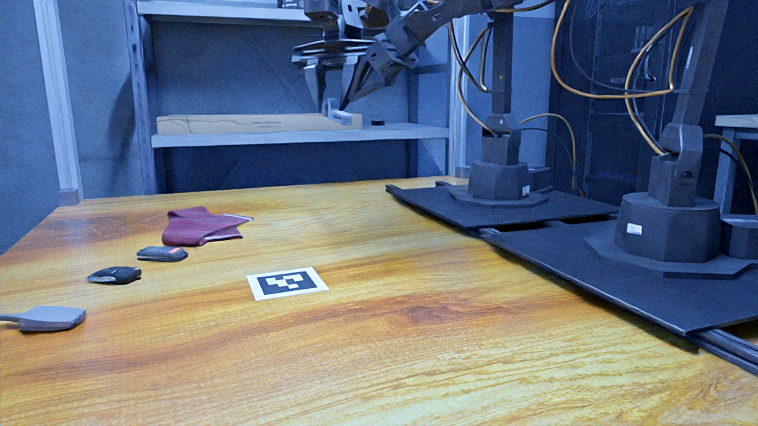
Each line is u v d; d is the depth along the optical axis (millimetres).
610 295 596
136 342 541
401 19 744
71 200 1207
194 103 1815
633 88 755
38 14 1144
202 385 461
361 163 2067
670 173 680
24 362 502
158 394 447
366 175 2085
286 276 735
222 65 1820
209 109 1836
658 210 683
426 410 423
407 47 752
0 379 472
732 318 533
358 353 517
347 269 764
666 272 648
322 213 1124
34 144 1681
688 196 680
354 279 723
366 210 1151
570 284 701
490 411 422
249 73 1856
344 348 527
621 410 422
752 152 1920
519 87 2235
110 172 1772
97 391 452
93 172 1755
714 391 449
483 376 474
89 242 909
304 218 1079
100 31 1677
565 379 468
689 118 681
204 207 1113
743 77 1827
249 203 1230
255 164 1929
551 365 492
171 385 461
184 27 1728
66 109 1200
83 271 760
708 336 514
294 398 441
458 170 1582
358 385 460
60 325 564
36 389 455
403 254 835
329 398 440
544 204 1084
